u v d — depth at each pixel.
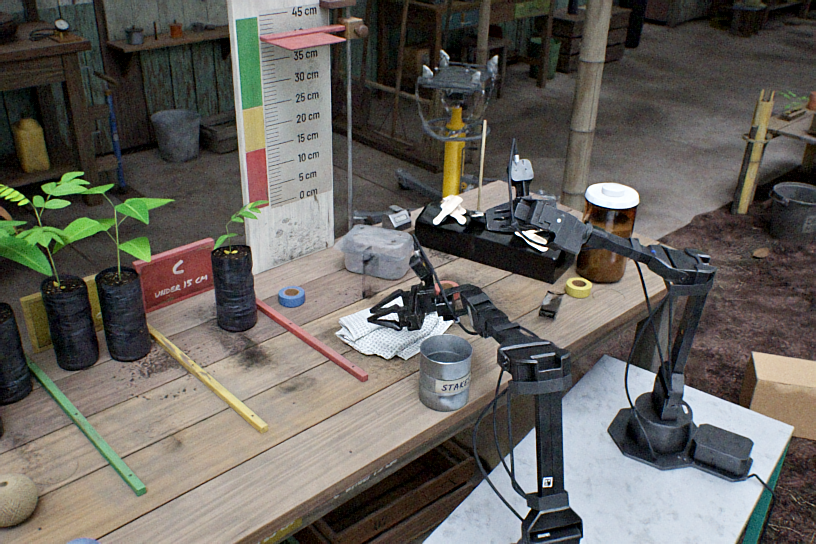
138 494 1.350
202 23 4.888
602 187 1.964
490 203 2.465
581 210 3.633
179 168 4.815
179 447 1.463
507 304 1.937
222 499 1.352
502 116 5.855
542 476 1.331
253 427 1.517
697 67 7.255
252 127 1.863
